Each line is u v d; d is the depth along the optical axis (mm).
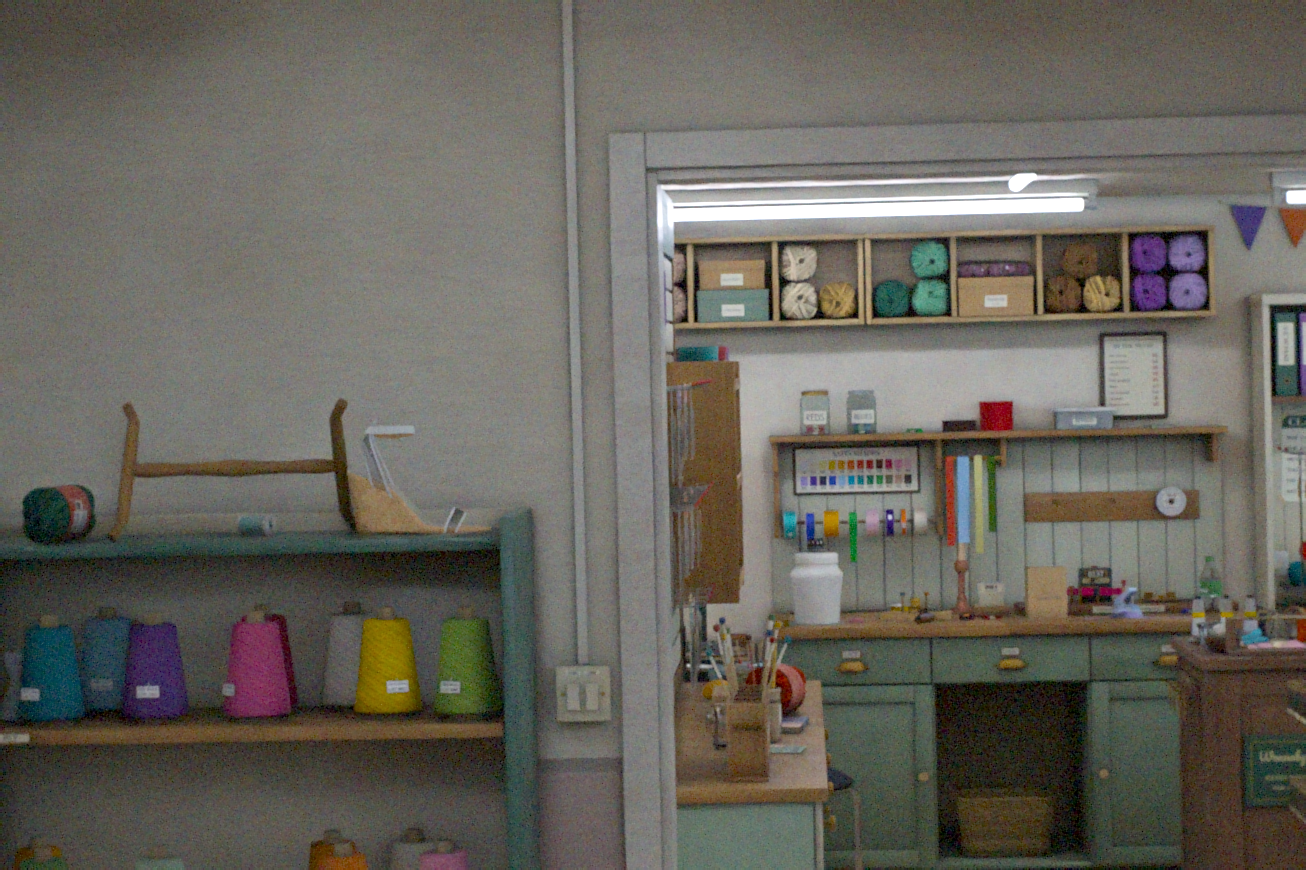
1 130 4923
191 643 4892
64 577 4900
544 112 4879
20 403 4932
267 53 4899
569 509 4892
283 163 4902
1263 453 10301
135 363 4921
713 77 4864
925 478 10585
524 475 4894
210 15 4902
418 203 4892
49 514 4651
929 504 10586
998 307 10326
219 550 4608
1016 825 10122
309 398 4908
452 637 4619
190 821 4899
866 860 10026
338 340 4904
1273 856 8541
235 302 4911
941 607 10604
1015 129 4828
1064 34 4835
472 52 4882
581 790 4901
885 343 10593
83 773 4905
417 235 4894
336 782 4885
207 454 4919
